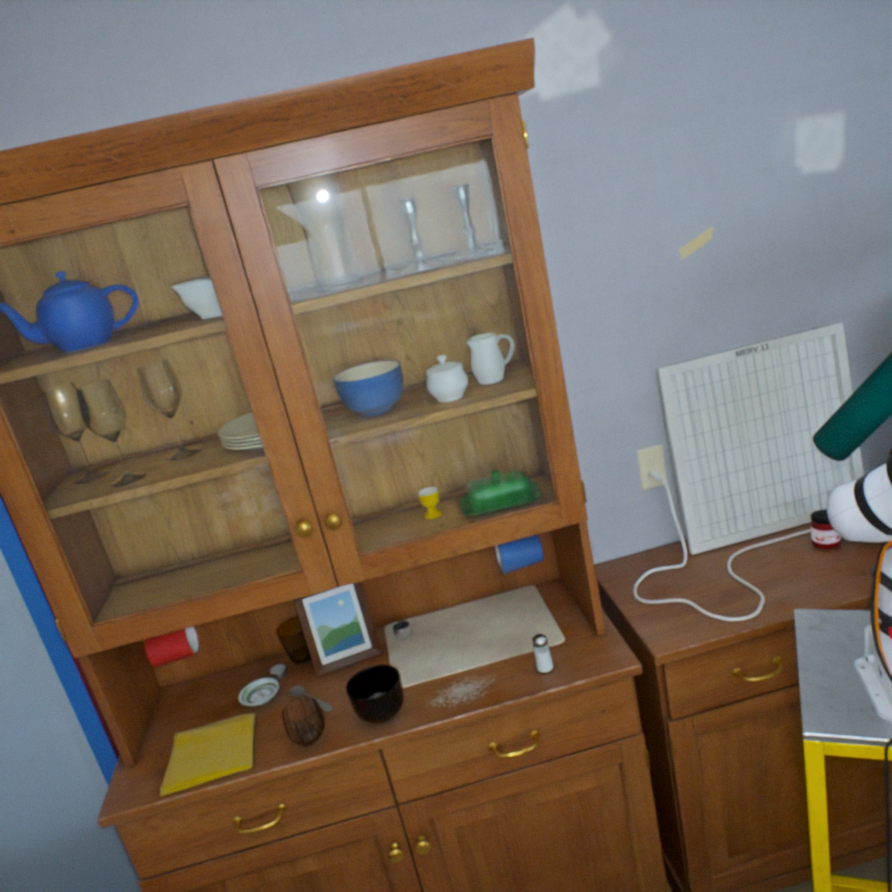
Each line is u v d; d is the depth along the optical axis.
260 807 1.618
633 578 1.947
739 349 1.916
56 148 1.248
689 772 1.774
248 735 1.686
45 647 1.861
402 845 1.707
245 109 1.274
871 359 2.004
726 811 1.831
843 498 1.273
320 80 1.603
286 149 1.338
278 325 1.426
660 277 1.848
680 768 1.766
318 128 1.330
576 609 1.889
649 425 1.962
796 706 1.766
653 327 1.883
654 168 1.767
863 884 1.820
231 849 1.638
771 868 1.911
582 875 1.820
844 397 1.972
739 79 1.736
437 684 1.727
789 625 1.673
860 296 1.945
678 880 1.973
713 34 1.698
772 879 1.923
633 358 1.900
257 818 1.625
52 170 1.274
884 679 1.328
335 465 1.530
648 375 1.920
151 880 1.630
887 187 1.869
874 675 1.384
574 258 1.801
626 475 1.995
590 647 1.735
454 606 2.016
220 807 1.602
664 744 1.786
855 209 1.873
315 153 1.347
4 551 1.775
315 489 1.534
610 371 1.900
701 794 1.801
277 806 1.622
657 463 1.992
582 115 1.707
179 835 1.607
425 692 1.709
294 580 1.587
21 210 1.302
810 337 1.934
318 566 1.586
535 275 1.474
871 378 1.488
